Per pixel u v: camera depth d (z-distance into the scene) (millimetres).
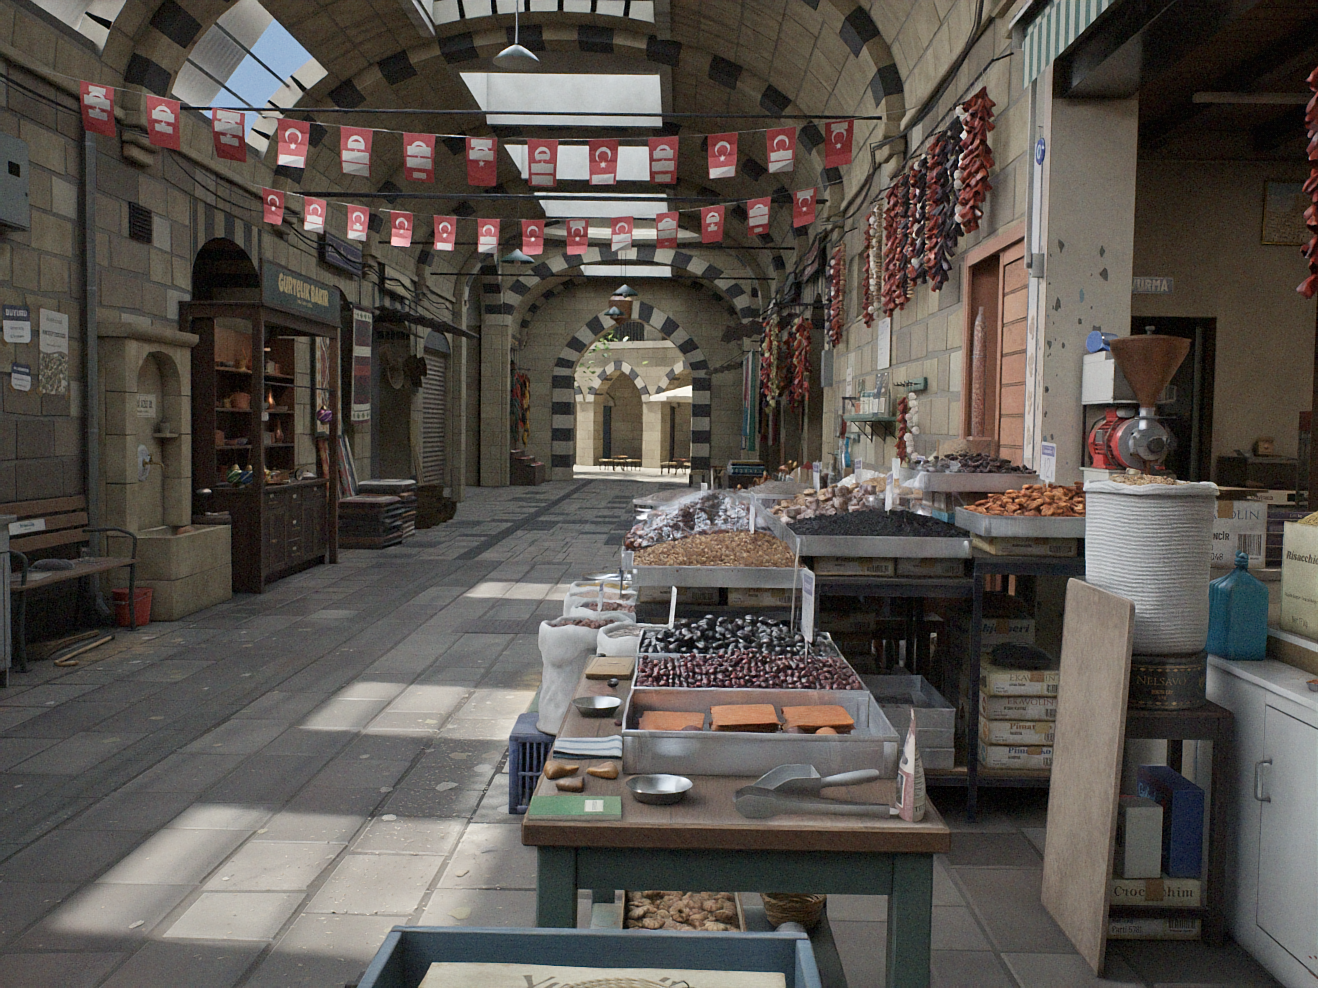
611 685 2682
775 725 2188
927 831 1773
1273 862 3157
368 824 4245
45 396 7659
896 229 8215
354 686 6429
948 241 6745
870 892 1806
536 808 1814
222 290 11573
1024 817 4423
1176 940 3370
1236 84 6833
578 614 4693
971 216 6056
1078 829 3333
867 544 4309
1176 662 3288
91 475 8132
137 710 5831
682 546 4444
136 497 8487
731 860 1805
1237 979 3134
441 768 4930
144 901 3528
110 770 4828
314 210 10228
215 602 9143
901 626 5728
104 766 4882
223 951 3201
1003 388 5965
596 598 5022
